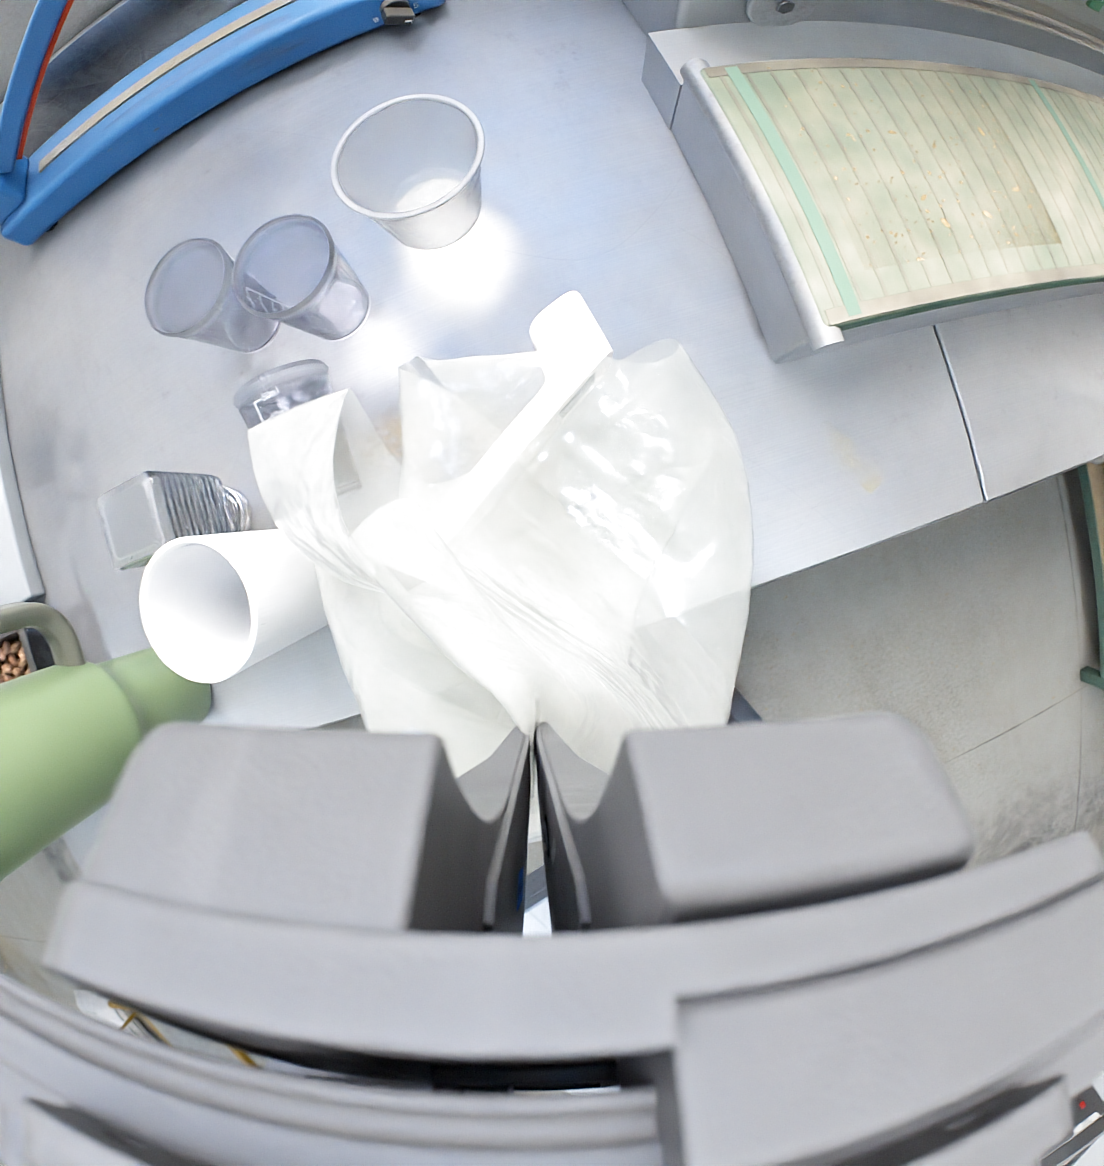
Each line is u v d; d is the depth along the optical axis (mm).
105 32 214
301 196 309
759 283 287
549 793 85
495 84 293
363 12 255
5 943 1552
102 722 242
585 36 284
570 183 305
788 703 1213
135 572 353
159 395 333
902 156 222
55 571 356
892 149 221
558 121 297
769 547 335
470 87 294
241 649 279
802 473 327
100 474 343
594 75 290
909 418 318
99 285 321
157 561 228
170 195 309
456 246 314
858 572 1163
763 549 335
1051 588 1146
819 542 333
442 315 321
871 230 231
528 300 318
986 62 221
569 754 102
